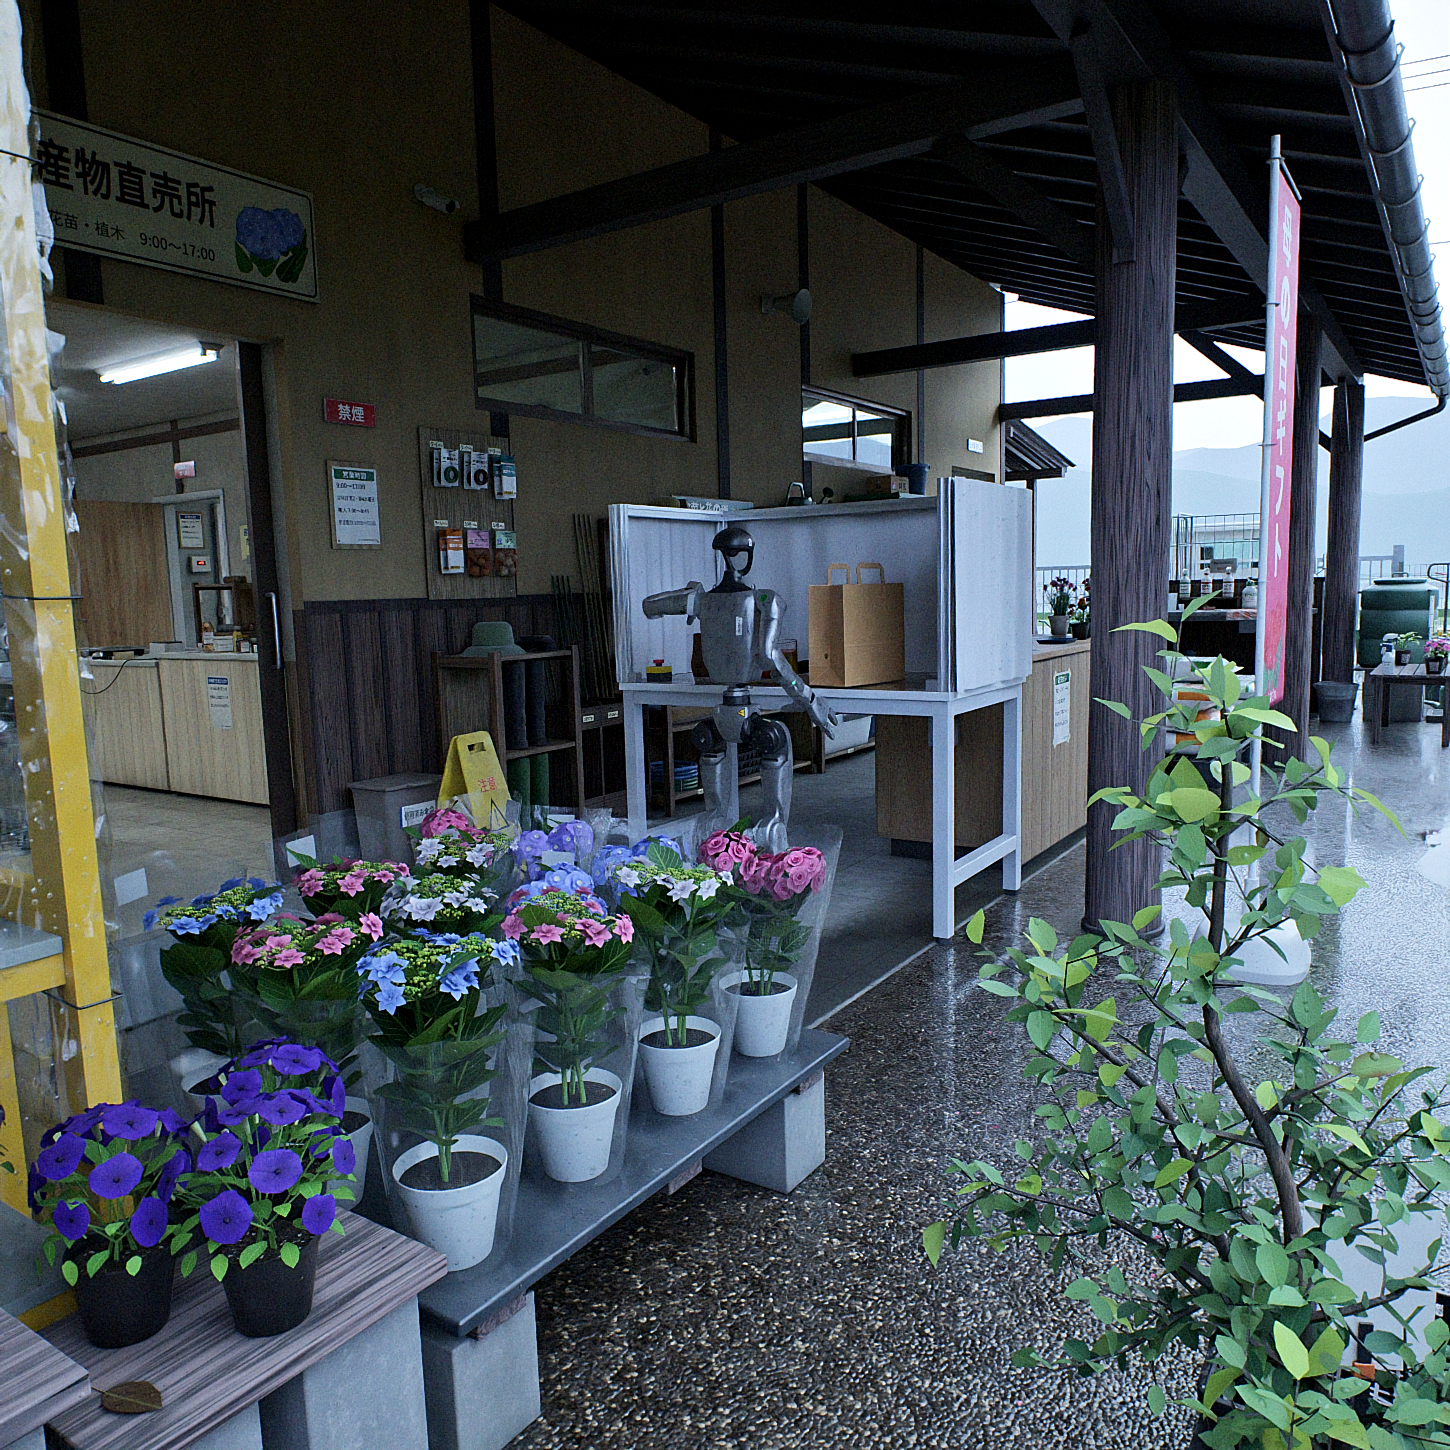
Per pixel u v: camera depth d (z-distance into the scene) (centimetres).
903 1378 160.9
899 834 466.3
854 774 675.7
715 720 358.0
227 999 173.6
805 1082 211.1
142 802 646.5
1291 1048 70.3
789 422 716.2
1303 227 515.5
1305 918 68.4
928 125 364.4
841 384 770.6
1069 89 338.7
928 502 409.0
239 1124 112.1
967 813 448.0
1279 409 324.4
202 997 167.5
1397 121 328.8
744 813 568.3
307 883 188.9
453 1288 142.6
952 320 921.8
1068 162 526.7
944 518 336.6
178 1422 99.0
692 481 632.3
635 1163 172.8
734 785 470.9
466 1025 152.2
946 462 925.8
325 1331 111.1
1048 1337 168.8
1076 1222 81.4
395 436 459.5
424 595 476.4
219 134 389.5
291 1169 105.6
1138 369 332.6
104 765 706.8
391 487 459.2
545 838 238.7
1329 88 351.1
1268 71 351.8
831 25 422.9
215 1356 107.7
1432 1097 79.4
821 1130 220.7
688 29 477.0
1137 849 350.9
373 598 454.5
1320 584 895.2
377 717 459.2
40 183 340.1
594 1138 166.6
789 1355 166.4
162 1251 111.8
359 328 442.2
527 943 170.8
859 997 310.9
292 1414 115.2
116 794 676.1
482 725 506.3
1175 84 340.7
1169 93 323.4
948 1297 178.9
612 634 574.2
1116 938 355.3
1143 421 334.0
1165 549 341.7
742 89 557.9
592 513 563.2
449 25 471.4
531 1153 176.7
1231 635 936.9
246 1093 118.3
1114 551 342.4
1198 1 315.0
